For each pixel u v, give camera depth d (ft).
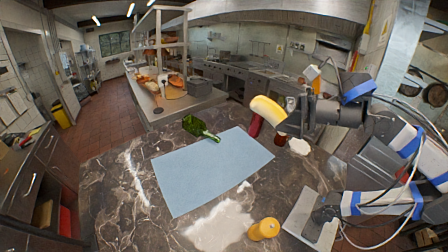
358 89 0.482
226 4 5.571
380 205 0.376
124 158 1.541
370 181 1.665
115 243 0.601
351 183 2.093
